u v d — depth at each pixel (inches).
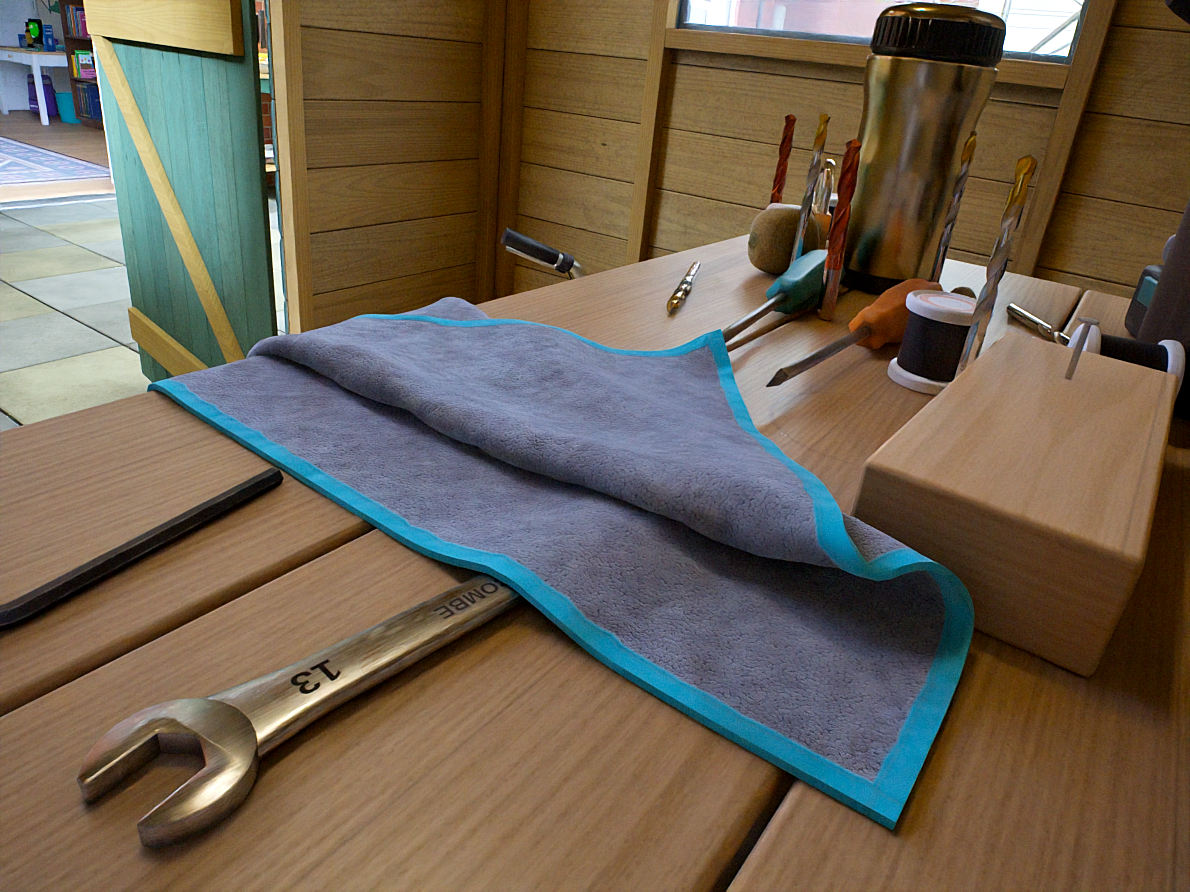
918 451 8.64
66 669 6.49
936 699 7.01
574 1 63.65
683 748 6.38
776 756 6.27
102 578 7.49
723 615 7.84
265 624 7.22
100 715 6.08
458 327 14.23
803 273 18.19
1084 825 6.02
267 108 201.04
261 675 6.64
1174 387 11.66
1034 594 7.63
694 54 59.25
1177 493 11.60
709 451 9.71
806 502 7.99
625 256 68.13
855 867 5.53
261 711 6.03
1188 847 5.90
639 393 11.96
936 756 6.54
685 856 5.50
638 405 11.39
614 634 7.38
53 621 6.95
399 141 63.06
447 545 8.39
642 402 11.49
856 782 6.10
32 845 5.05
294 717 6.02
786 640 7.58
